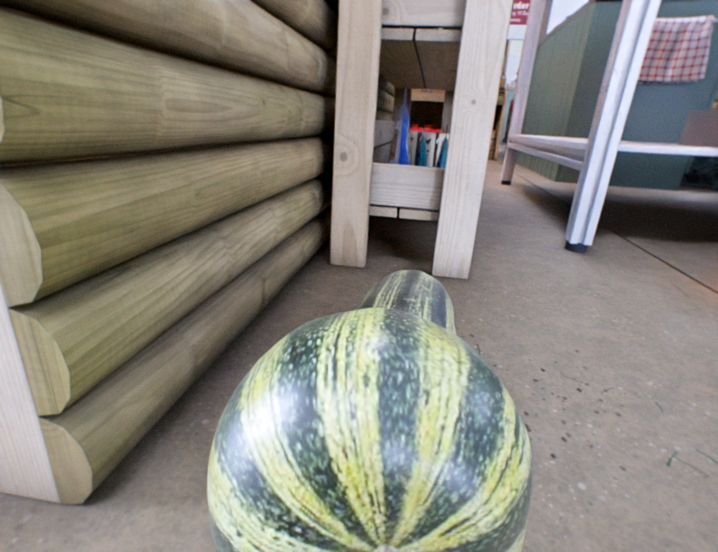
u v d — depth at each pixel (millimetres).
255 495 165
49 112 207
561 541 273
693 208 1647
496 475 168
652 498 310
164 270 326
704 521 295
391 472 157
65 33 223
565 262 865
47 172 227
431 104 4050
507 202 1533
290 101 546
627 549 271
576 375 462
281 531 160
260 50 439
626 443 364
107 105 242
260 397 181
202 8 325
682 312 648
